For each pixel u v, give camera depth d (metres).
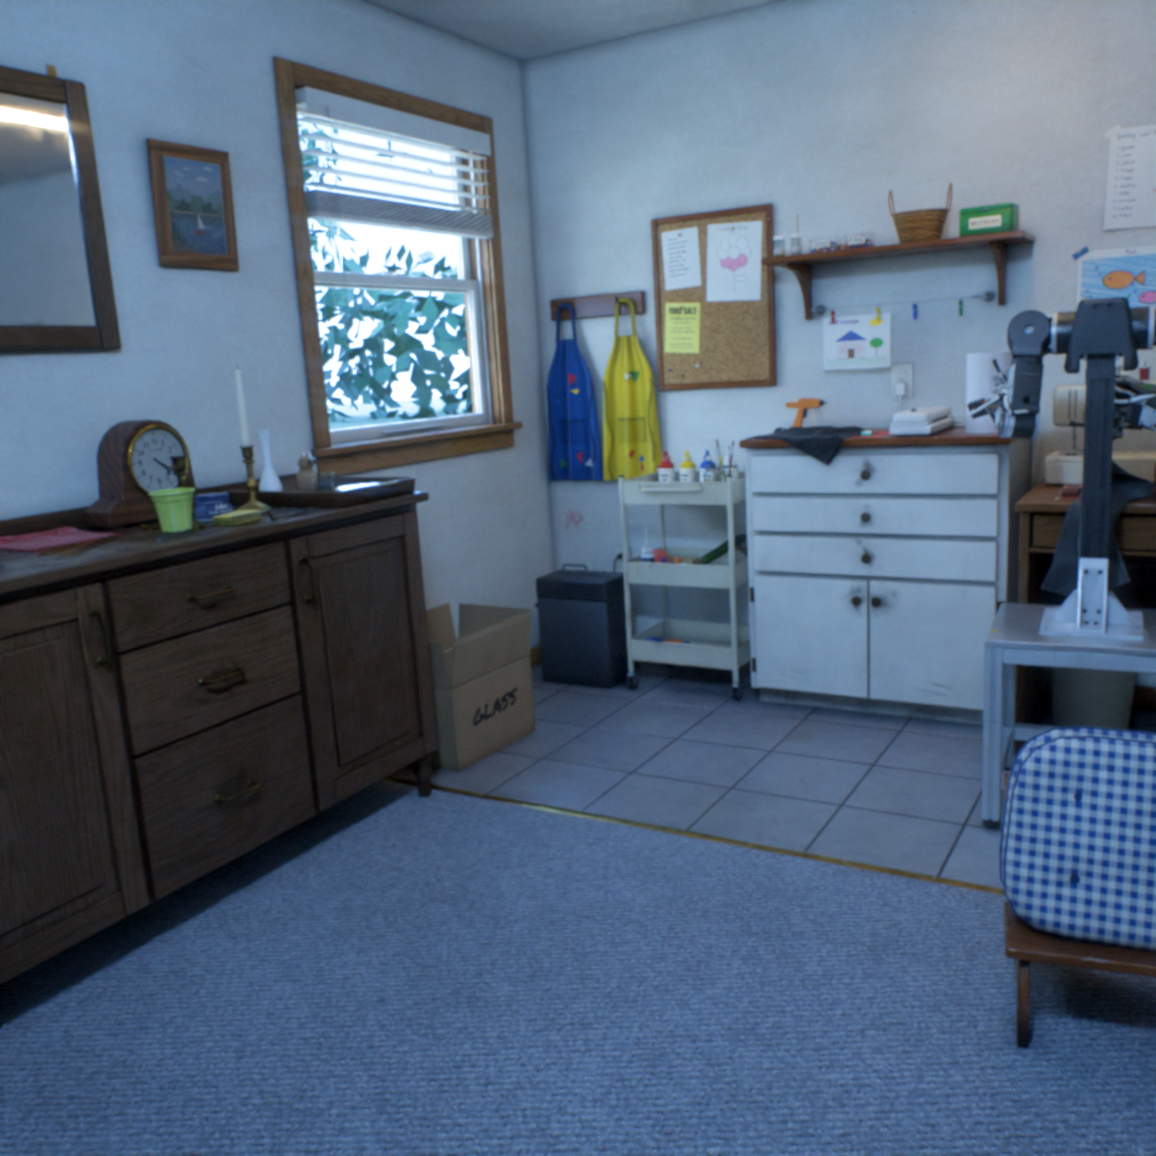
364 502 2.697
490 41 3.745
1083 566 2.555
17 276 2.362
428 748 2.955
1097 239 3.187
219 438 2.883
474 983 2.088
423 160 3.542
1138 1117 1.623
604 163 3.933
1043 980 1.985
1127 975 1.984
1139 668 2.397
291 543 2.475
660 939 2.206
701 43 3.665
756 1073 1.776
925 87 3.340
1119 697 3.004
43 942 1.987
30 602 1.932
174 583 2.200
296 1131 1.705
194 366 2.800
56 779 1.996
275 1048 1.922
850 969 2.058
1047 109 3.185
